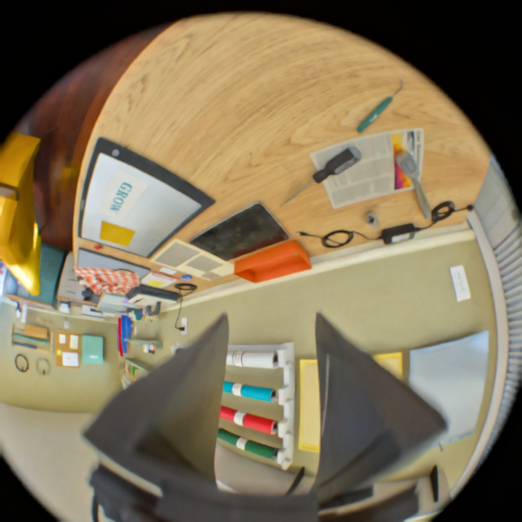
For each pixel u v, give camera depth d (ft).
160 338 4.233
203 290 3.207
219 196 1.004
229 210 1.149
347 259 1.634
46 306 4.131
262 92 0.341
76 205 0.743
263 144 0.629
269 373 2.099
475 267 0.603
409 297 1.208
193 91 0.313
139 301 2.936
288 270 2.019
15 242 0.877
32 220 1.557
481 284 0.538
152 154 0.606
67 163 1.663
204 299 3.106
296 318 2.013
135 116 0.354
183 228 1.317
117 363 7.665
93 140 0.368
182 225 1.238
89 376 6.110
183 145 0.598
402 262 1.286
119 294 3.156
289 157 0.700
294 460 1.557
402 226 1.062
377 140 0.442
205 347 0.211
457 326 0.767
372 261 1.517
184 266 2.058
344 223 1.231
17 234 0.890
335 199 0.976
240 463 1.821
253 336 2.366
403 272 1.273
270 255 1.665
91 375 6.222
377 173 0.661
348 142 0.525
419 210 0.818
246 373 2.324
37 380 3.435
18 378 2.385
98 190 0.690
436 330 0.950
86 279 2.034
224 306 2.834
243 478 1.465
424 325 1.056
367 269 1.548
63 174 1.872
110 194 0.759
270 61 0.177
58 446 1.867
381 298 1.414
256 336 2.334
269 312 2.271
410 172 0.491
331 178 0.802
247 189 0.953
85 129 1.158
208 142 0.604
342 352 0.173
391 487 0.568
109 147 0.447
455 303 0.814
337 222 1.231
